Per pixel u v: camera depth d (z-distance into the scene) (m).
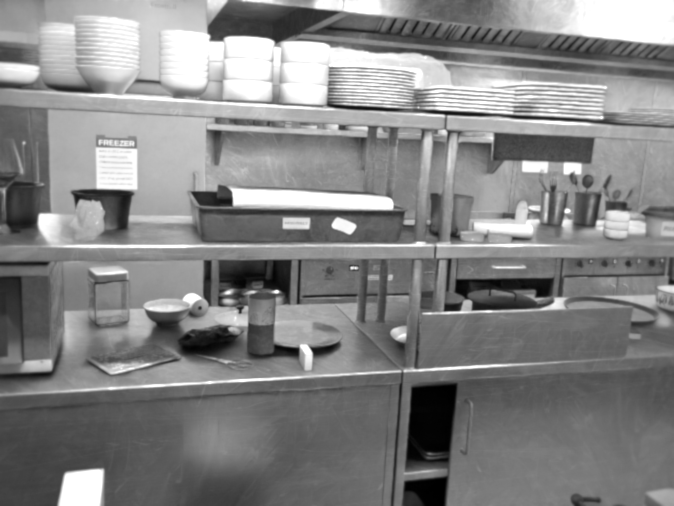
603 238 2.077
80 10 3.093
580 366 2.026
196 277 3.491
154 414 1.687
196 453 1.740
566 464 2.135
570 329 1.991
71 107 1.480
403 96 1.756
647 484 2.273
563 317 1.975
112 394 1.643
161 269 3.432
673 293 2.625
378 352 1.997
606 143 4.912
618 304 2.713
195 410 1.715
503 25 3.520
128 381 1.685
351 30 4.165
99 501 0.506
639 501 2.278
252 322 1.907
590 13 3.647
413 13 3.371
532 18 3.558
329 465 1.856
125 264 3.377
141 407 1.674
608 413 2.141
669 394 2.221
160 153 3.317
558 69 5.689
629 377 2.136
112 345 1.939
